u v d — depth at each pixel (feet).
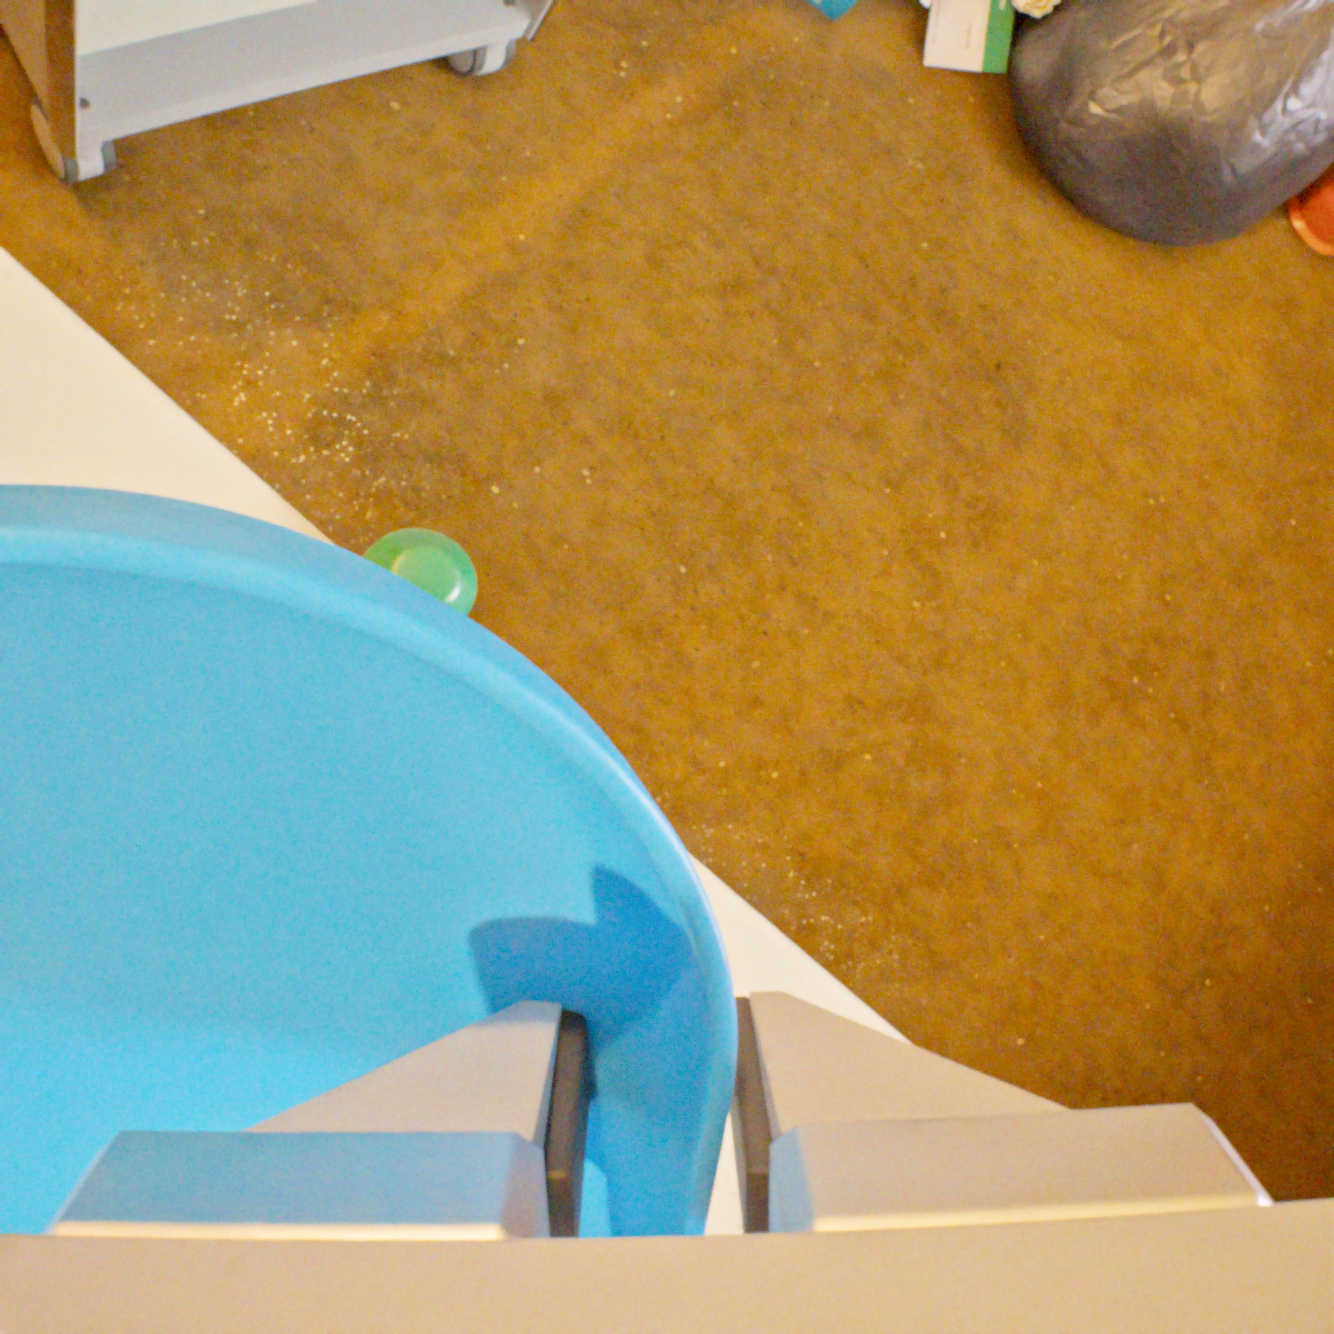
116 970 0.299
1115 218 4.680
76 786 0.279
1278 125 4.110
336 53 3.285
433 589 0.983
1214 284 5.052
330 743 0.294
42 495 0.199
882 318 4.339
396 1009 0.328
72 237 3.311
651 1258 0.172
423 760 0.301
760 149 4.243
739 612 3.953
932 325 4.422
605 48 4.060
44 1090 0.306
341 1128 0.254
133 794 0.283
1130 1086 4.302
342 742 0.294
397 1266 0.171
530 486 3.738
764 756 3.916
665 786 3.772
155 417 1.004
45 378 0.973
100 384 0.990
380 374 3.604
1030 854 4.264
